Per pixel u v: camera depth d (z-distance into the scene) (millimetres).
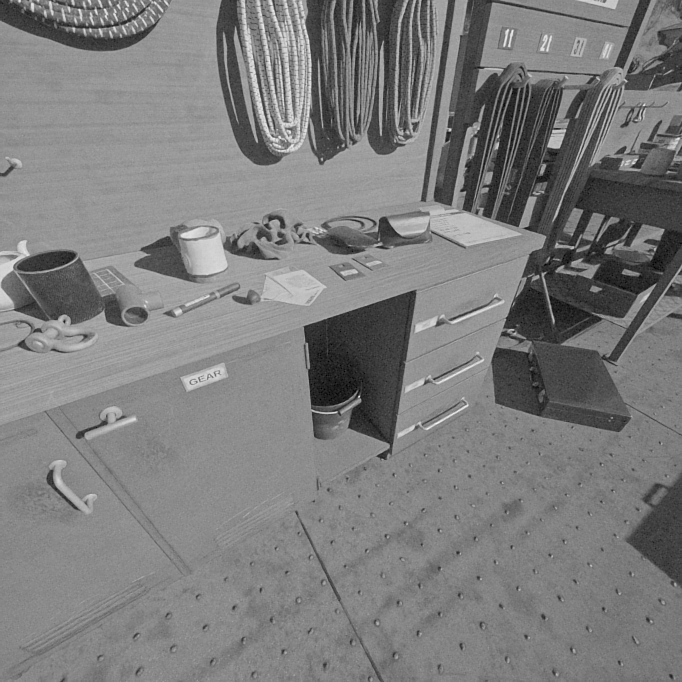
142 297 578
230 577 956
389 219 822
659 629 869
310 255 817
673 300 1877
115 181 737
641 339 1912
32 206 686
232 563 984
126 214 779
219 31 699
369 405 1232
